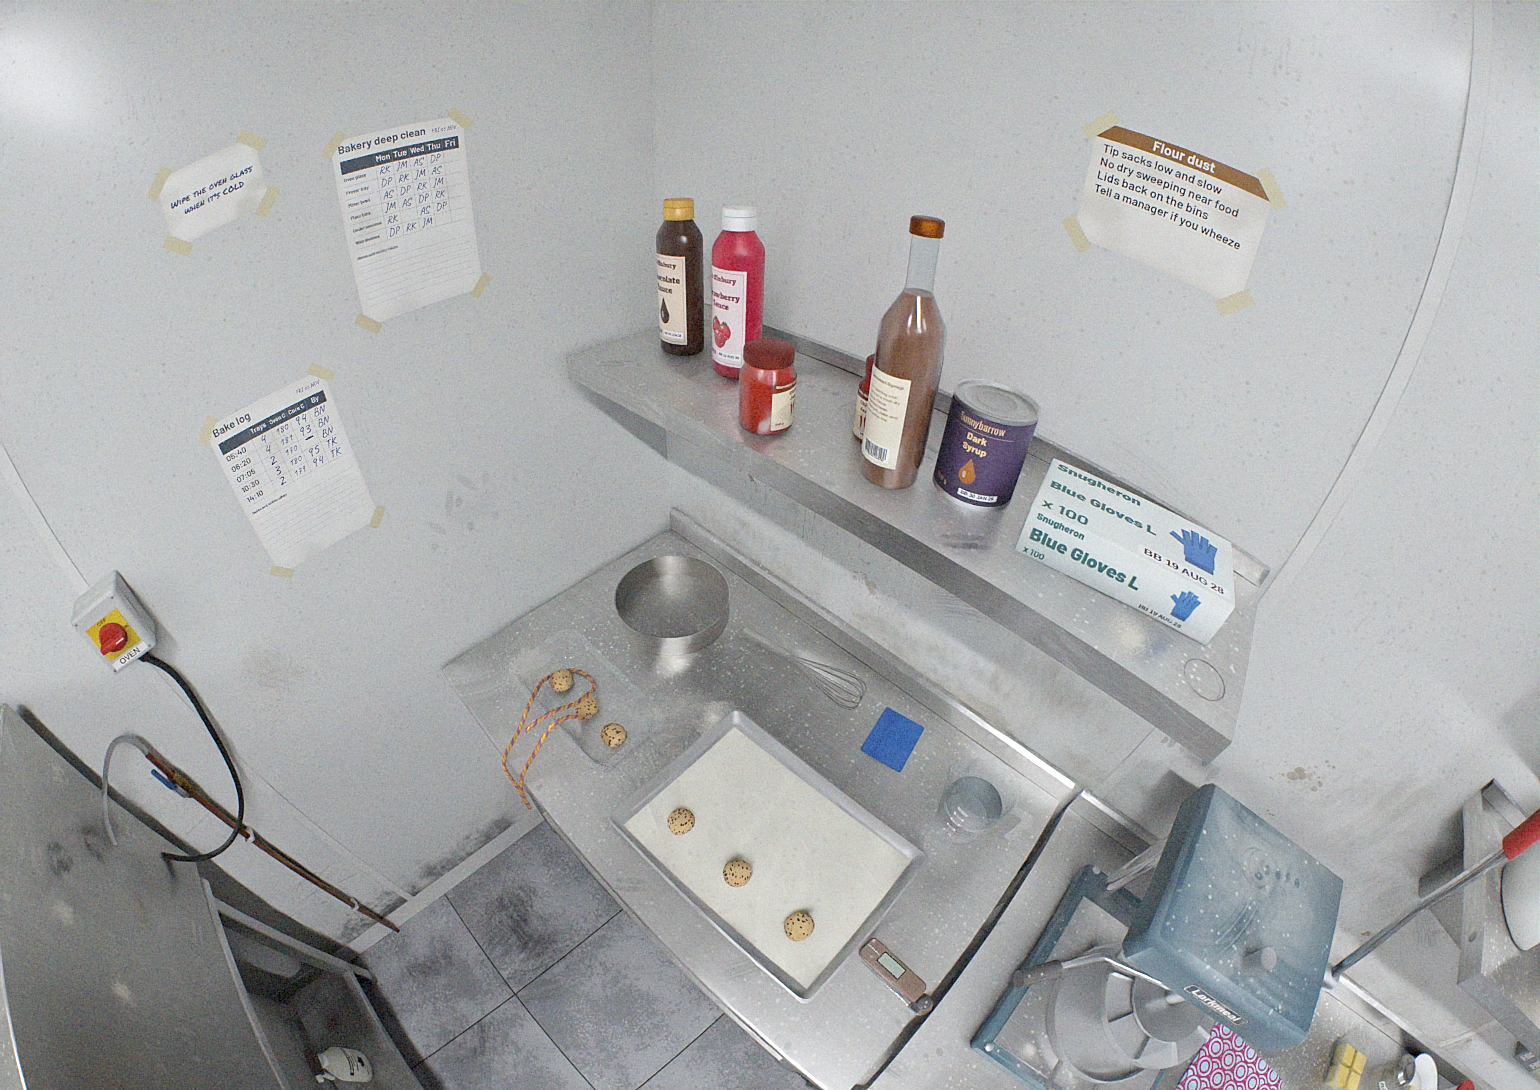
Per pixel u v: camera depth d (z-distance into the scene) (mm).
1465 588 321
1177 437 572
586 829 954
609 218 937
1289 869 489
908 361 534
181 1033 429
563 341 1026
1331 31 176
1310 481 459
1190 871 515
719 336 807
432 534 1032
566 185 839
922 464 695
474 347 899
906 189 654
